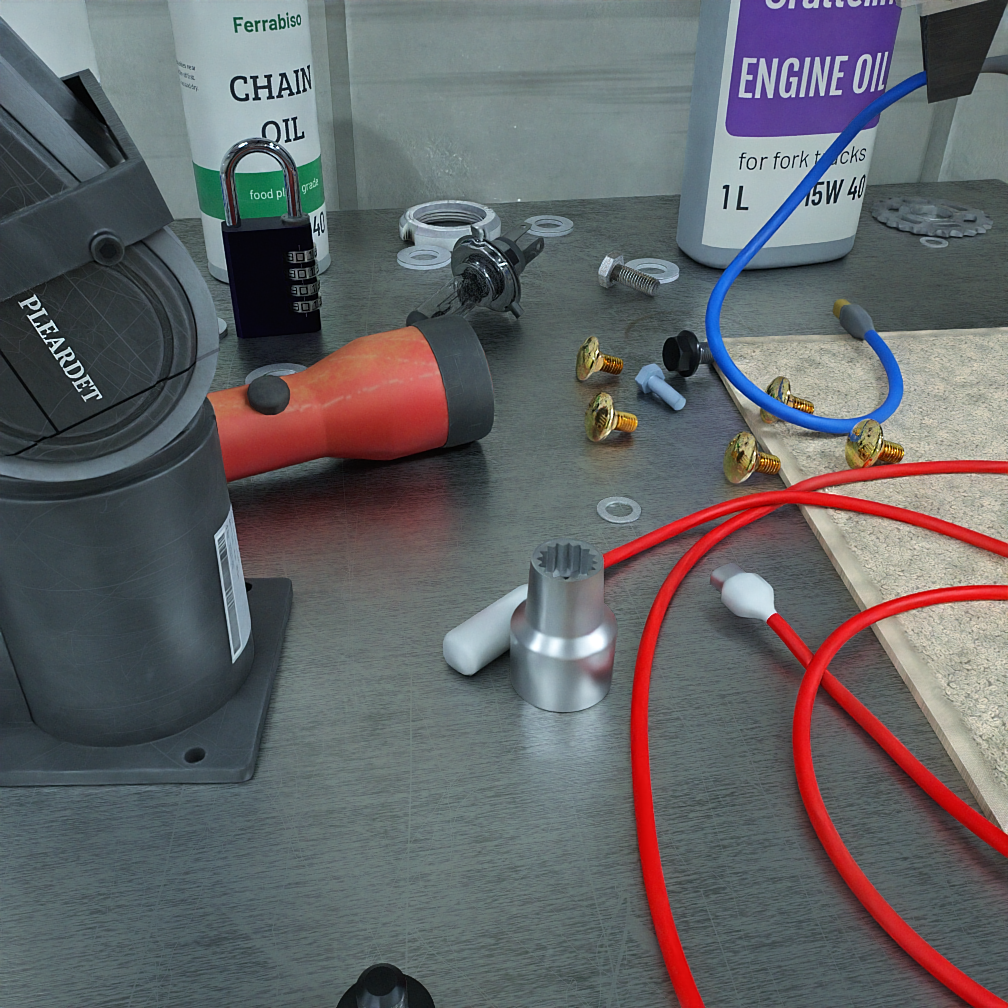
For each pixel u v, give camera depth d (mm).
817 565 350
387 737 284
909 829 260
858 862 252
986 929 237
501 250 490
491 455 407
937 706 291
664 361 464
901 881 247
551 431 423
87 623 249
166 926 235
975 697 294
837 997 223
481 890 244
